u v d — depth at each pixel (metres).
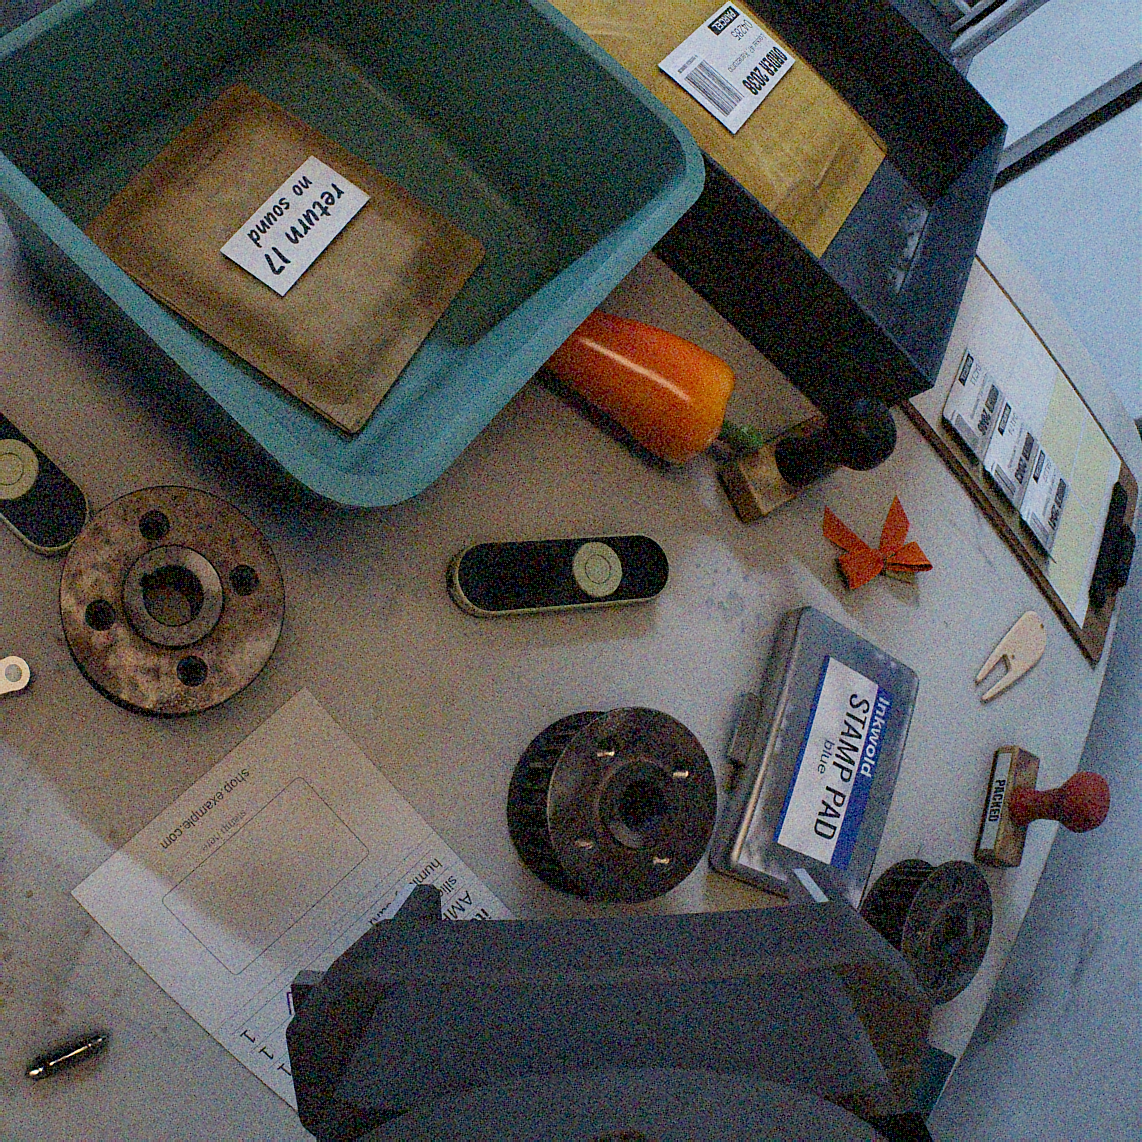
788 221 0.423
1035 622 0.454
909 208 0.484
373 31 0.355
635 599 0.354
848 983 0.142
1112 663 0.518
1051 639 0.462
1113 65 1.112
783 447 0.384
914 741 0.405
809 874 0.218
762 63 0.439
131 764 0.288
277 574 0.288
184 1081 0.268
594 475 0.372
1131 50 1.076
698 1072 0.092
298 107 0.359
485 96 0.351
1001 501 0.462
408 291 0.347
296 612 0.319
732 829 0.344
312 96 0.363
